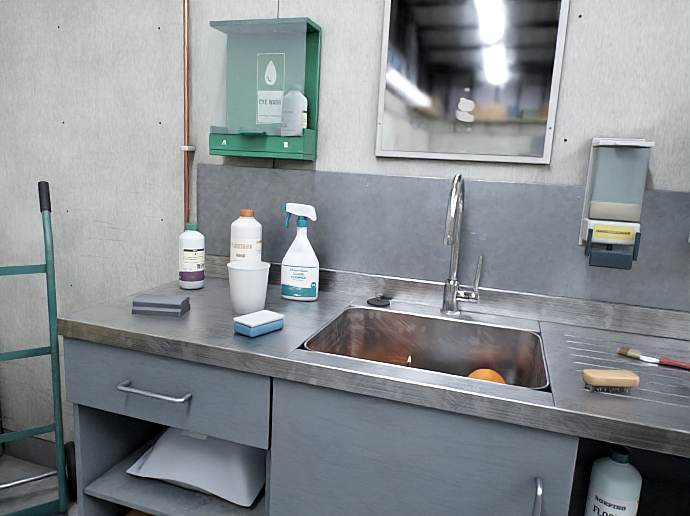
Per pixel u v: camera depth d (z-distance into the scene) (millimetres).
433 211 1391
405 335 1347
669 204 1211
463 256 1384
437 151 1351
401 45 1338
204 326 1149
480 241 1364
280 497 1046
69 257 1834
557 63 1231
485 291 1364
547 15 1220
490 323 1287
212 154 1466
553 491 866
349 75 1411
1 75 1803
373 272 1473
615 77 1210
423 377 932
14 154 1841
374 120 1408
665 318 1238
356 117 1423
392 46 1346
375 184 1430
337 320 1284
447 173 1368
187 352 1049
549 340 1179
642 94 1198
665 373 1014
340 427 976
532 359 1227
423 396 900
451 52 1302
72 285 1850
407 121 1364
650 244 1237
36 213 1851
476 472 904
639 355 1082
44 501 1849
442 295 1403
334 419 978
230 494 1214
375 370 952
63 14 1680
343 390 962
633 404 866
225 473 1229
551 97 1247
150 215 1694
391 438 946
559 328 1276
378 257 1461
